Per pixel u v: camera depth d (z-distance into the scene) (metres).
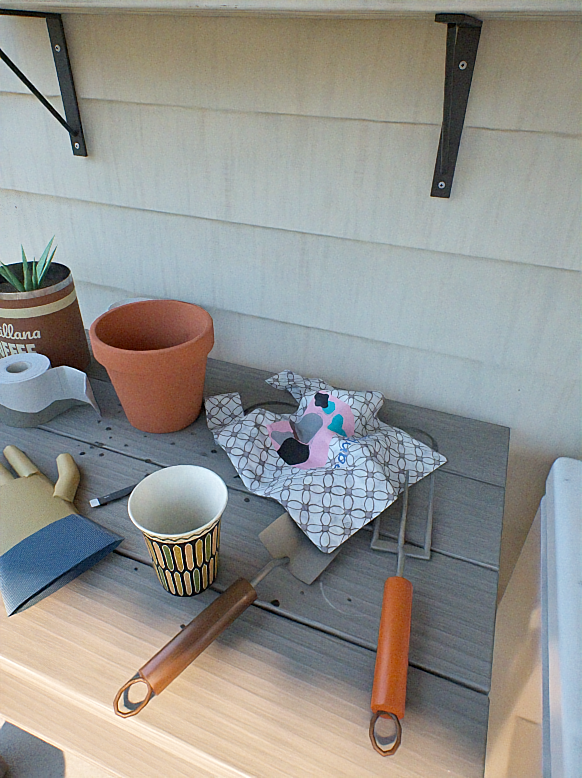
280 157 0.722
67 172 0.861
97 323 0.689
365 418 0.723
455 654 0.475
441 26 0.582
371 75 0.628
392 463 0.669
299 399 0.798
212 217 0.801
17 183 0.909
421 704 0.439
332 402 0.734
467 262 0.704
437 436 0.738
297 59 0.649
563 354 0.713
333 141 0.687
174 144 0.770
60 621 0.493
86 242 0.925
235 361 0.937
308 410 0.744
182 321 0.755
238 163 0.748
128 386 0.671
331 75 0.644
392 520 0.606
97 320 0.694
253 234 0.800
